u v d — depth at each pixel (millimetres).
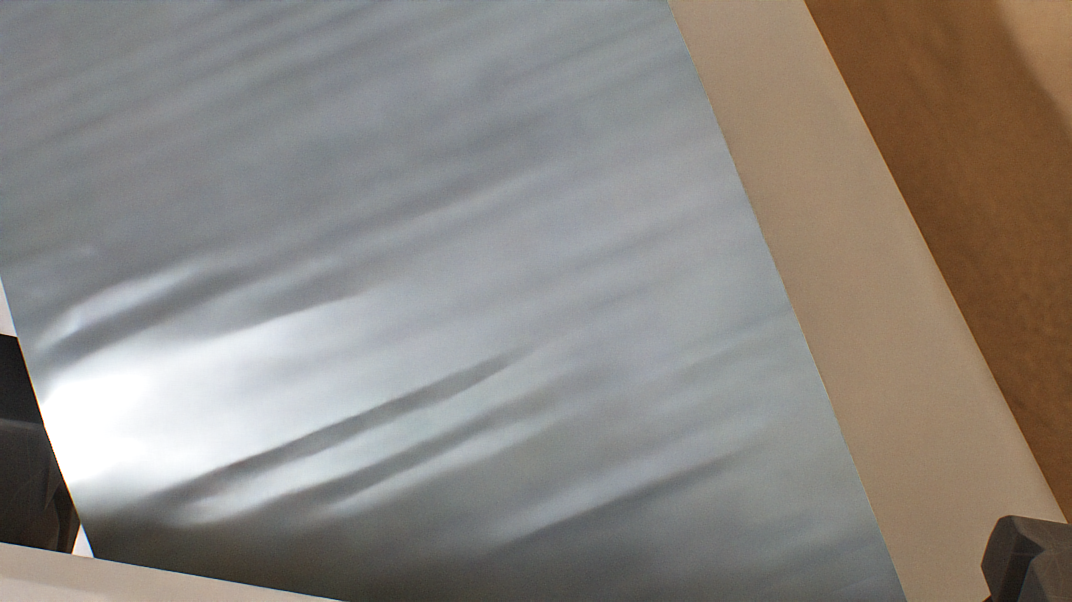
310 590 136
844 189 286
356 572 136
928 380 282
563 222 135
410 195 136
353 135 138
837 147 287
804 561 136
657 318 134
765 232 284
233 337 136
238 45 143
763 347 133
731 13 289
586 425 134
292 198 138
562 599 136
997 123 400
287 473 136
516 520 135
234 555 136
